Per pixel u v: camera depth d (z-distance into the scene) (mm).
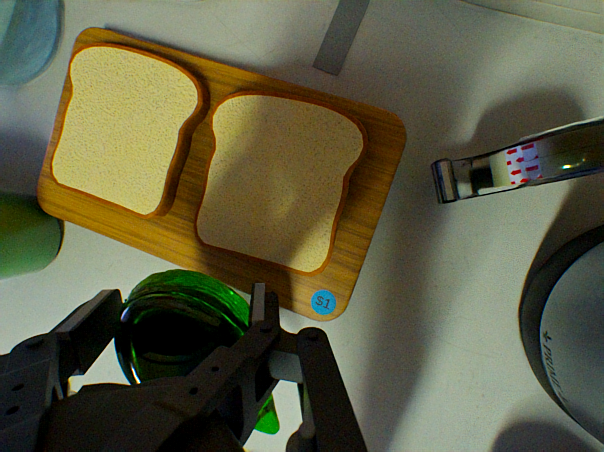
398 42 214
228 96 202
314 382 94
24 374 90
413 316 217
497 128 205
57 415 84
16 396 83
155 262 249
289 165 197
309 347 110
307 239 196
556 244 201
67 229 261
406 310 218
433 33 210
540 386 205
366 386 224
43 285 266
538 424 206
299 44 225
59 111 238
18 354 105
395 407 221
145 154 213
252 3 230
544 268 195
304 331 119
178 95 208
